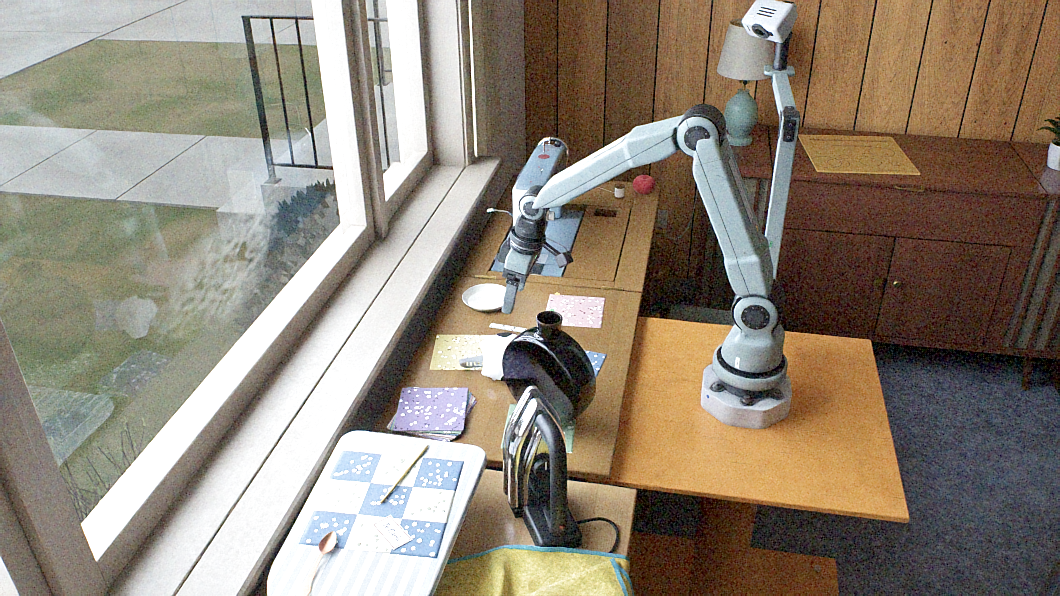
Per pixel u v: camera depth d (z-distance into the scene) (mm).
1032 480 2501
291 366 1599
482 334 1837
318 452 1391
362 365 1599
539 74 3088
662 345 1836
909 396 2861
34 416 986
